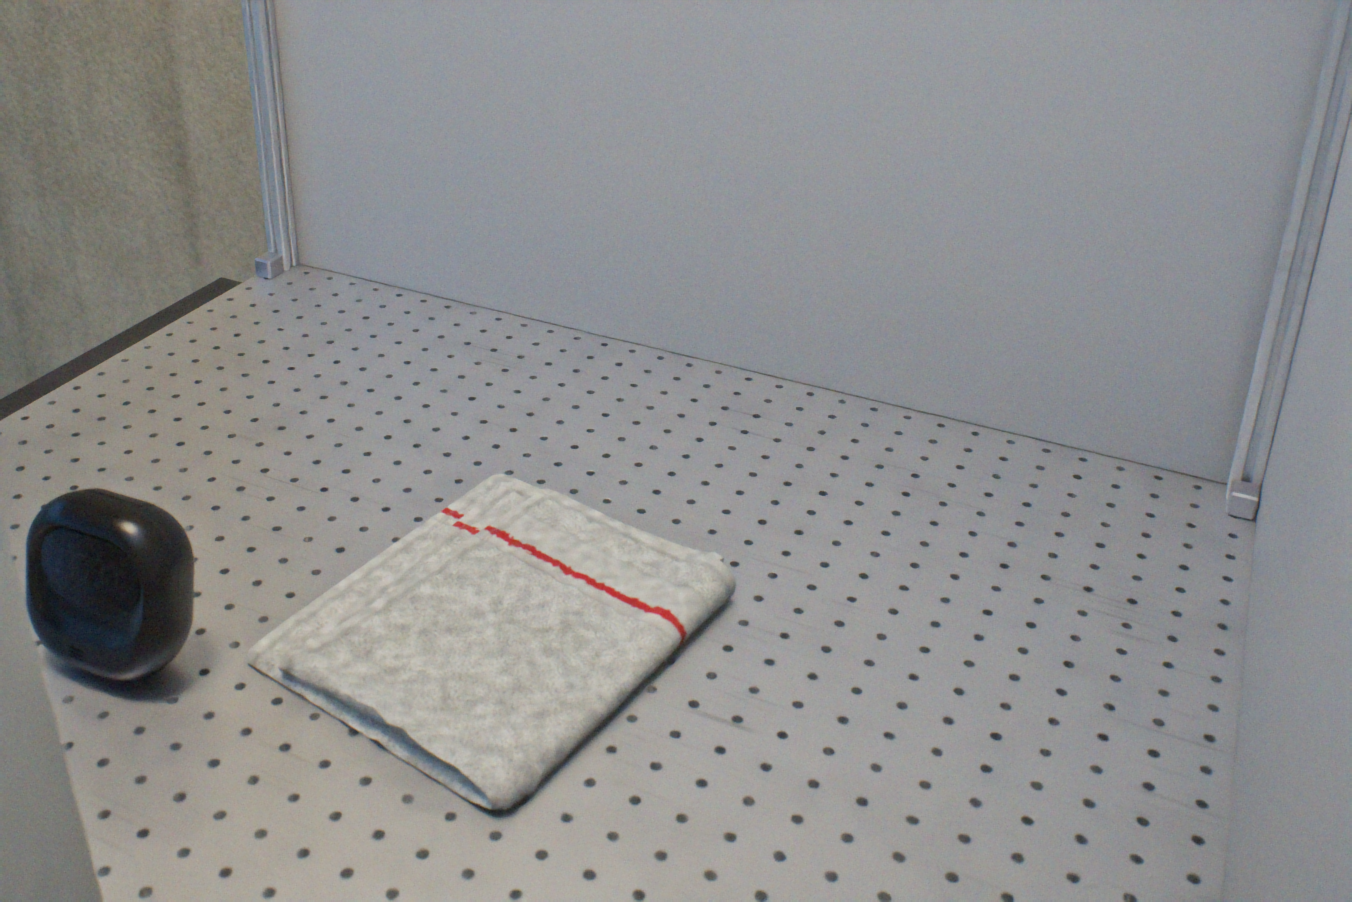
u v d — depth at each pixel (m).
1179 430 0.934
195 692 0.738
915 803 0.671
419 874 0.629
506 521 0.858
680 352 1.098
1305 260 0.838
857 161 0.968
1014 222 0.933
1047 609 0.809
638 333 1.110
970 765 0.695
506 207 1.123
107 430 0.984
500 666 0.736
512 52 1.065
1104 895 0.622
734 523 0.886
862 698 0.739
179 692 0.738
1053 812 0.667
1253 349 0.892
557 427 0.994
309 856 0.638
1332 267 0.715
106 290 2.103
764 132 0.993
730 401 1.031
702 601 0.787
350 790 0.675
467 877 0.635
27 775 0.477
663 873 0.631
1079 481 0.935
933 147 0.939
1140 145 0.876
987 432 0.993
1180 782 0.685
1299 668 0.512
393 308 1.171
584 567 0.816
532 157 1.093
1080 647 0.778
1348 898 0.329
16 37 1.983
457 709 0.705
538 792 0.675
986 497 0.916
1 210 2.142
